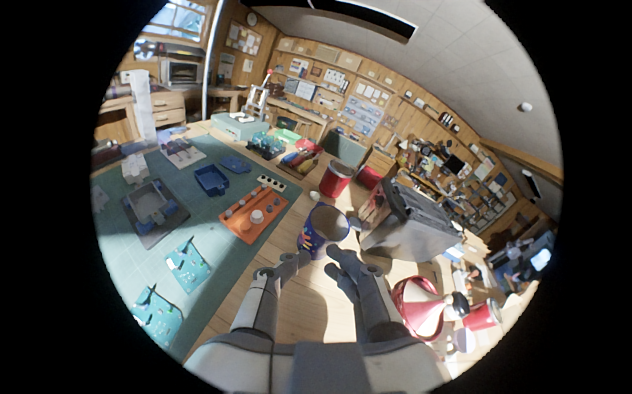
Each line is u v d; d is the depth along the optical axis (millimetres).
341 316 169
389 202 246
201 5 521
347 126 2696
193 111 1271
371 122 2355
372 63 1938
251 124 524
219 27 892
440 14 404
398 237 234
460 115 1806
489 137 1532
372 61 1919
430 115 1924
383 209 256
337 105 2522
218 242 187
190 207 202
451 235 222
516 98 478
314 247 210
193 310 90
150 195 152
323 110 2659
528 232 1124
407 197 267
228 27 983
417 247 254
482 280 330
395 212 219
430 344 128
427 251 265
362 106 2256
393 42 1106
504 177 1890
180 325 64
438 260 366
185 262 130
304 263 113
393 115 2318
